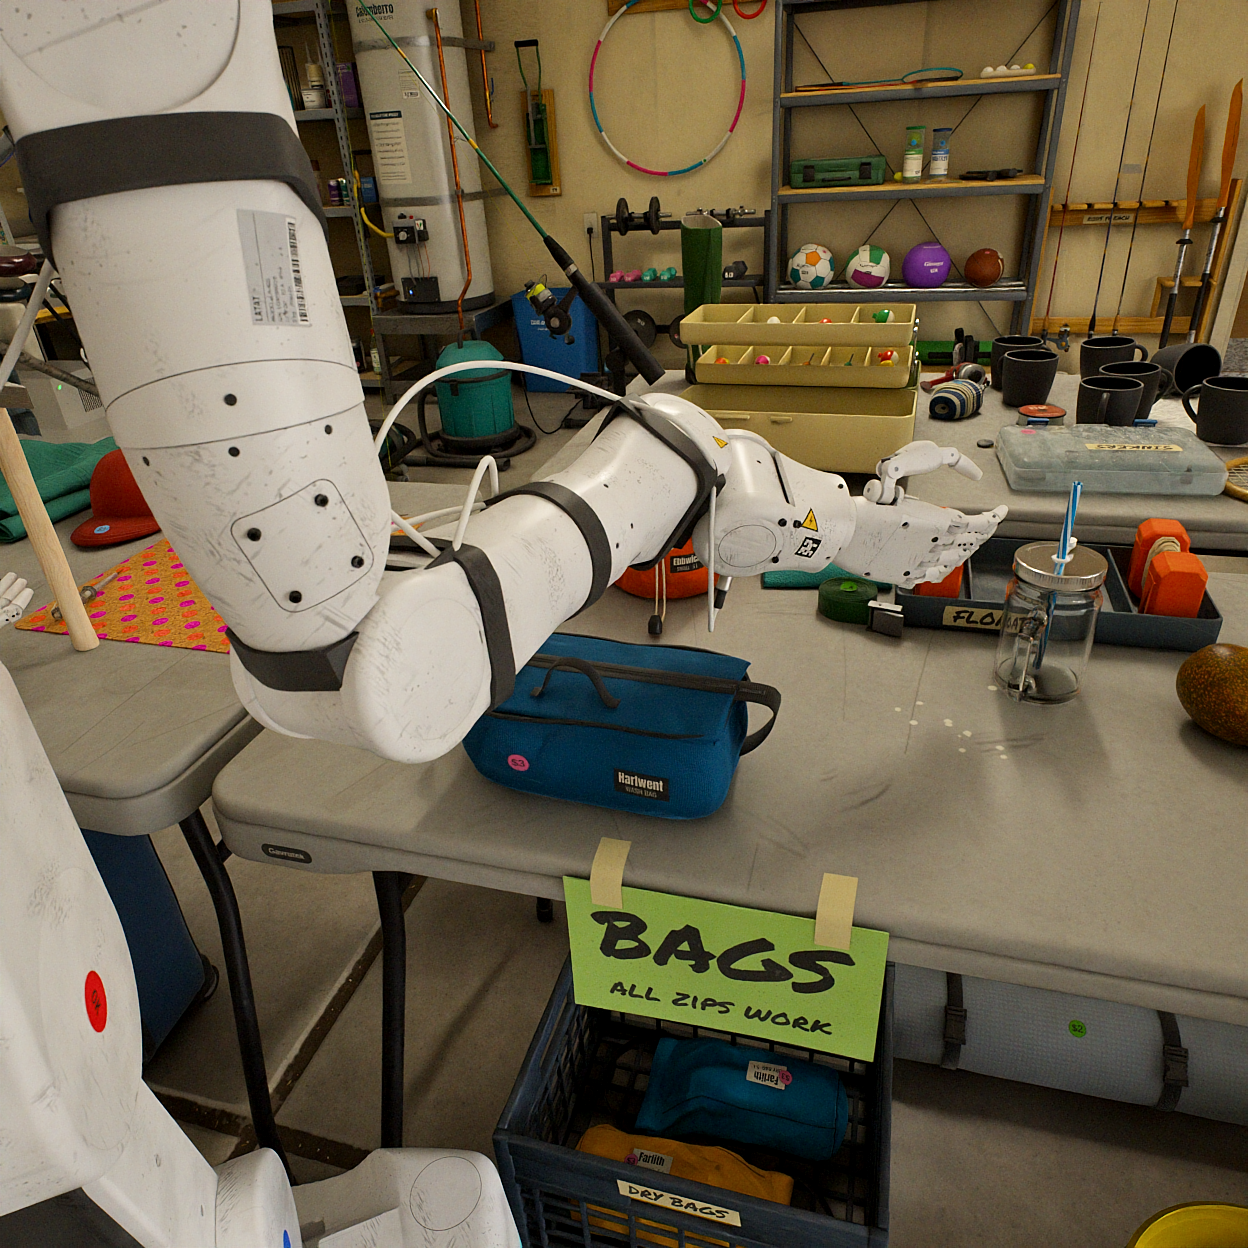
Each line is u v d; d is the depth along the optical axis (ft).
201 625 3.361
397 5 12.622
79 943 1.426
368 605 1.196
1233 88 11.914
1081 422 4.646
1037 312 13.837
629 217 13.960
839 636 3.042
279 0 13.477
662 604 3.318
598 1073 4.280
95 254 0.957
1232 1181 3.697
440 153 13.605
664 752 2.136
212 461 1.029
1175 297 12.781
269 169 0.970
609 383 14.230
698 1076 3.871
